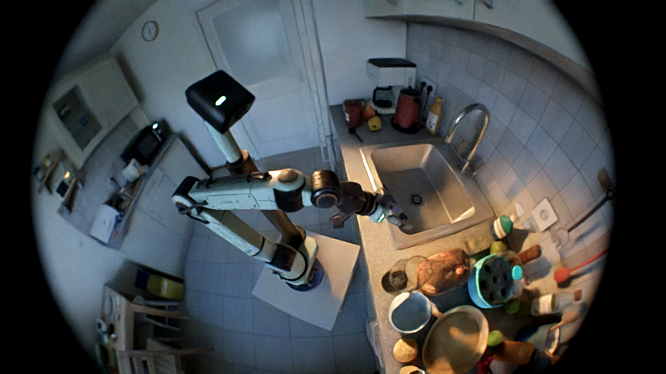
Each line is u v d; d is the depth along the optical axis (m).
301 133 2.105
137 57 0.795
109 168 0.871
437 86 0.713
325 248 0.730
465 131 0.607
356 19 0.693
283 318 1.072
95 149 0.667
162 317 0.975
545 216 0.226
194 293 1.206
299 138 2.149
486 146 0.494
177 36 0.861
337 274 0.649
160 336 0.813
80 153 0.408
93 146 0.550
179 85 1.277
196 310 1.090
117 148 0.977
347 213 0.277
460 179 0.610
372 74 0.849
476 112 0.503
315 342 0.928
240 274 1.337
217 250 1.512
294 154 2.267
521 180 0.334
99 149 0.722
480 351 0.194
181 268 1.356
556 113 0.142
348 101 0.881
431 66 0.694
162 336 0.821
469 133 0.583
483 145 0.511
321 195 0.234
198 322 1.011
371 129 0.874
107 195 0.828
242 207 0.258
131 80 0.949
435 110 0.713
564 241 0.135
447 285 0.319
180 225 1.473
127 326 0.384
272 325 1.035
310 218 1.632
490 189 0.504
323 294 0.603
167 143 1.407
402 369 0.248
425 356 0.257
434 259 0.378
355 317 1.025
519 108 0.283
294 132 2.072
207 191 0.243
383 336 0.335
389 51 0.855
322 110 1.195
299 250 0.557
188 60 1.106
